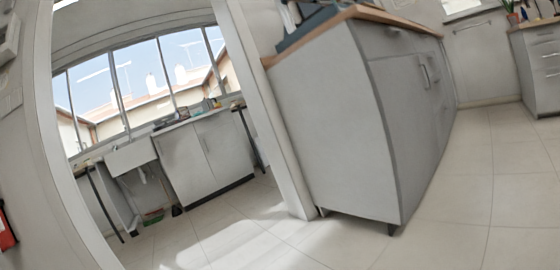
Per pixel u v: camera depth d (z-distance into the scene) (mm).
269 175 2203
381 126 593
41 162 391
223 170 2070
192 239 1252
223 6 931
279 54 851
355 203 814
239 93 2868
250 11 975
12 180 275
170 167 1774
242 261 887
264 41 1010
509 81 1084
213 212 1660
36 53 369
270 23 1040
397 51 695
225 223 1381
